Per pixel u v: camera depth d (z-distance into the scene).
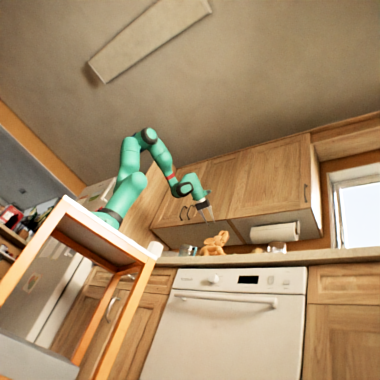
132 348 1.033
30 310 1.433
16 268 0.716
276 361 0.701
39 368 0.699
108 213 1.131
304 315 0.764
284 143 1.916
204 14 1.615
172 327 0.989
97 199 2.067
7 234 2.655
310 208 1.390
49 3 1.883
